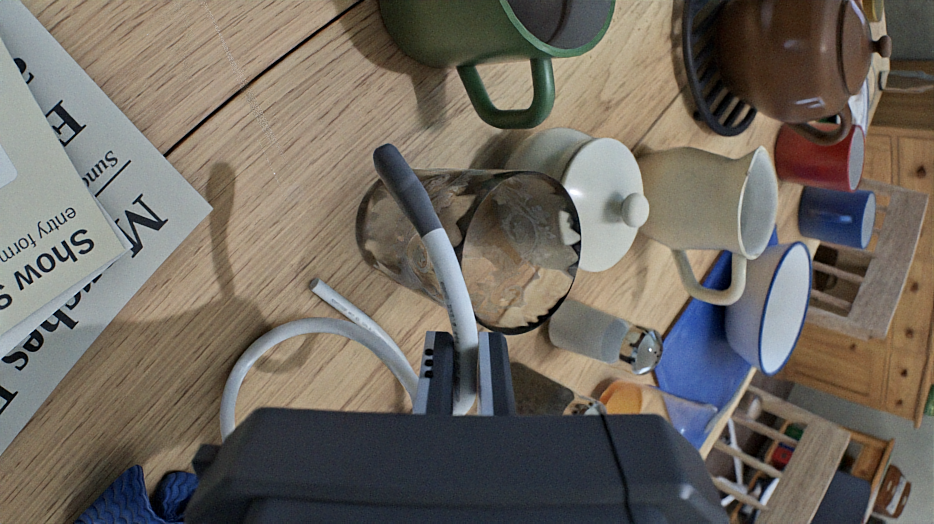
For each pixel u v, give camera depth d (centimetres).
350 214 29.2
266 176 25.9
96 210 19.6
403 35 27.2
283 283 27.6
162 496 24.3
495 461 10.6
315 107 26.7
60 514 22.0
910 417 228.7
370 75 28.2
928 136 137.4
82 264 19.7
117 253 20.5
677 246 41.6
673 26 44.0
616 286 45.4
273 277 27.2
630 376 49.8
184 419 25.5
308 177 27.3
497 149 34.6
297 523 9.3
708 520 10.2
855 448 282.1
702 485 10.7
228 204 25.0
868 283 90.2
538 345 40.8
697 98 45.4
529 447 11.0
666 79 44.6
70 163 18.6
